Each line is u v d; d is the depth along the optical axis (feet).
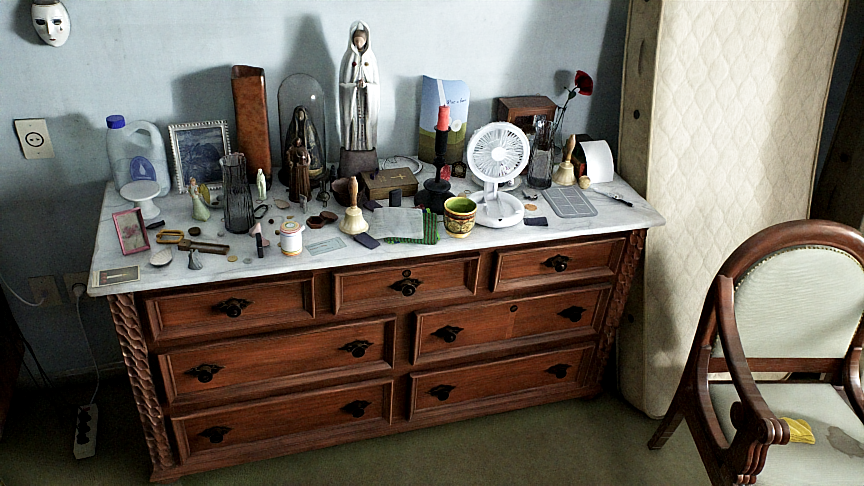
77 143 6.163
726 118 6.826
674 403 6.843
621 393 7.918
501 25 6.724
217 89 6.256
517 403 7.626
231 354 5.993
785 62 6.825
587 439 7.509
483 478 6.994
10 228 6.438
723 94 6.708
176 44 5.922
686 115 6.646
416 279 6.114
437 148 6.033
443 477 6.972
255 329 5.918
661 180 6.788
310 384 6.513
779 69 6.832
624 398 7.947
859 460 5.829
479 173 6.198
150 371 5.805
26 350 7.271
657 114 6.573
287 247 5.514
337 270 5.778
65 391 7.591
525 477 7.038
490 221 6.077
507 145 6.208
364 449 7.199
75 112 6.001
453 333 6.537
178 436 6.307
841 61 8.332
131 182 5.910
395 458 7.129
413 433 7.420
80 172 6.326
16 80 5.710
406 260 5.972
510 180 6.681
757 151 7.093
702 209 7.069
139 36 5.796
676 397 6.802
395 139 7.115
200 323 5.679
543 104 7.004
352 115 6.318
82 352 7.500
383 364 6.603
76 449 6.834
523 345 7.006
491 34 6.748
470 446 7.324
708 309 6.172
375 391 6.836
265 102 6.081
